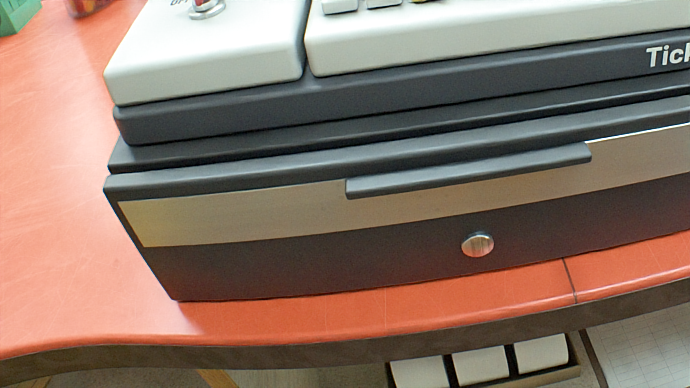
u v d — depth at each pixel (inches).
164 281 11.32
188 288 11.59
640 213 13.36
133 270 12.52
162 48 10.48
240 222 10.80
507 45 11.78
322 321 12.06
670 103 12.12
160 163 10.44
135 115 10.26
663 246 14.00
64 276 11.90
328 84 11.12
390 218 11.60
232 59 10.47
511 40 11.74
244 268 11.58
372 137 11.34
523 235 12.83
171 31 11.07
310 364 12.22
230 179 10.27
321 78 11.27
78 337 10.49
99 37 23.51
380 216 11.51
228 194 10.37
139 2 26.54
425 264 12.66
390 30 11.03
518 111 11.87
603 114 11.85
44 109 18.44
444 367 23.13
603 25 12.06
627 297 13.23
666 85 12.52
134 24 11.45
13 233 12.97
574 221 12.96
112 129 17.58
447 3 11.68
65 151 16.34
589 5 11.75
